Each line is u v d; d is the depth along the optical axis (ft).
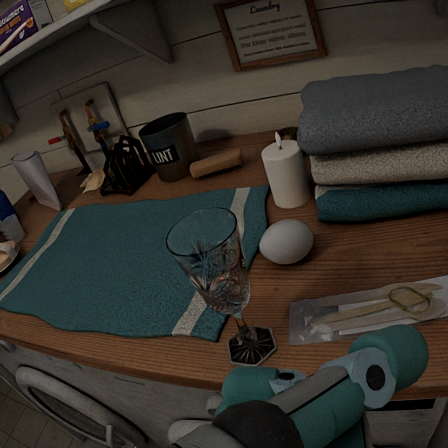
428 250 1.549
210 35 2.799
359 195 1.771
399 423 1.472
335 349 1.325
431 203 1.647
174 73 3.100
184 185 2.812
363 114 1.576
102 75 3.290
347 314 1.410
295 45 2.642
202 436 0.254
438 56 2.331
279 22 2.560
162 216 2.505
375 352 0.343
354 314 1.394
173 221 2.410
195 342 1.568
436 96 1.497
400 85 1.743
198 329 1.596
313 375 0.334
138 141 3.032
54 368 2.536
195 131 3.412
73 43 3.129
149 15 2.654
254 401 0.293
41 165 2.979
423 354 0.361
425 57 2.378
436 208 1.679
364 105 1.626
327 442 0.283
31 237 2.982
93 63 3.222
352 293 1.509
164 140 2.701
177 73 3.092
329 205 1.827
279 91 2.948
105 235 2.542
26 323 2.009
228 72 2.967
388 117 1.509
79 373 2.371
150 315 1.758
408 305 1.312
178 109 3.316
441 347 1.149
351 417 0.297
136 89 3.297
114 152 2.931
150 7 2.666
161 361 1.529
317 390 0.304
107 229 2.605
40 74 3.447
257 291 1.711
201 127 3.369
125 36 2.374
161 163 2.829
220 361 1.447
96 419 2.629
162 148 2.738
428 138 1.484
